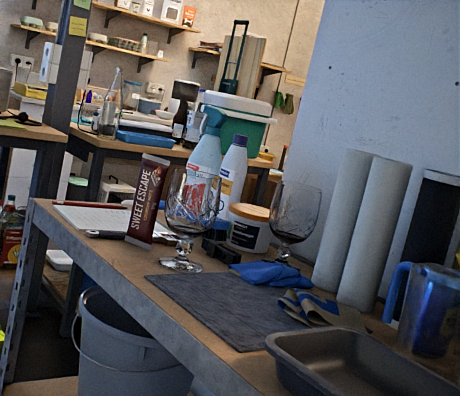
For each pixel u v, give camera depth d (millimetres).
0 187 2810
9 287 2966
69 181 4340
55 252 3091
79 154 2665
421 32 1017
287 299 861
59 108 2552
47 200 1219
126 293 853
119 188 4561
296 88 6040
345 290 943
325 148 1173
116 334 1065
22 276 1247
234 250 1141
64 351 2439
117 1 4559
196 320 762
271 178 5356
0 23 4301
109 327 1075
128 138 2472
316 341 688
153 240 1082
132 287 841
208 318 770
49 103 2563
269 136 5999
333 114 1164
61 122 2572
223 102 2735
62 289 2724
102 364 1104
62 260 3103
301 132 1232
